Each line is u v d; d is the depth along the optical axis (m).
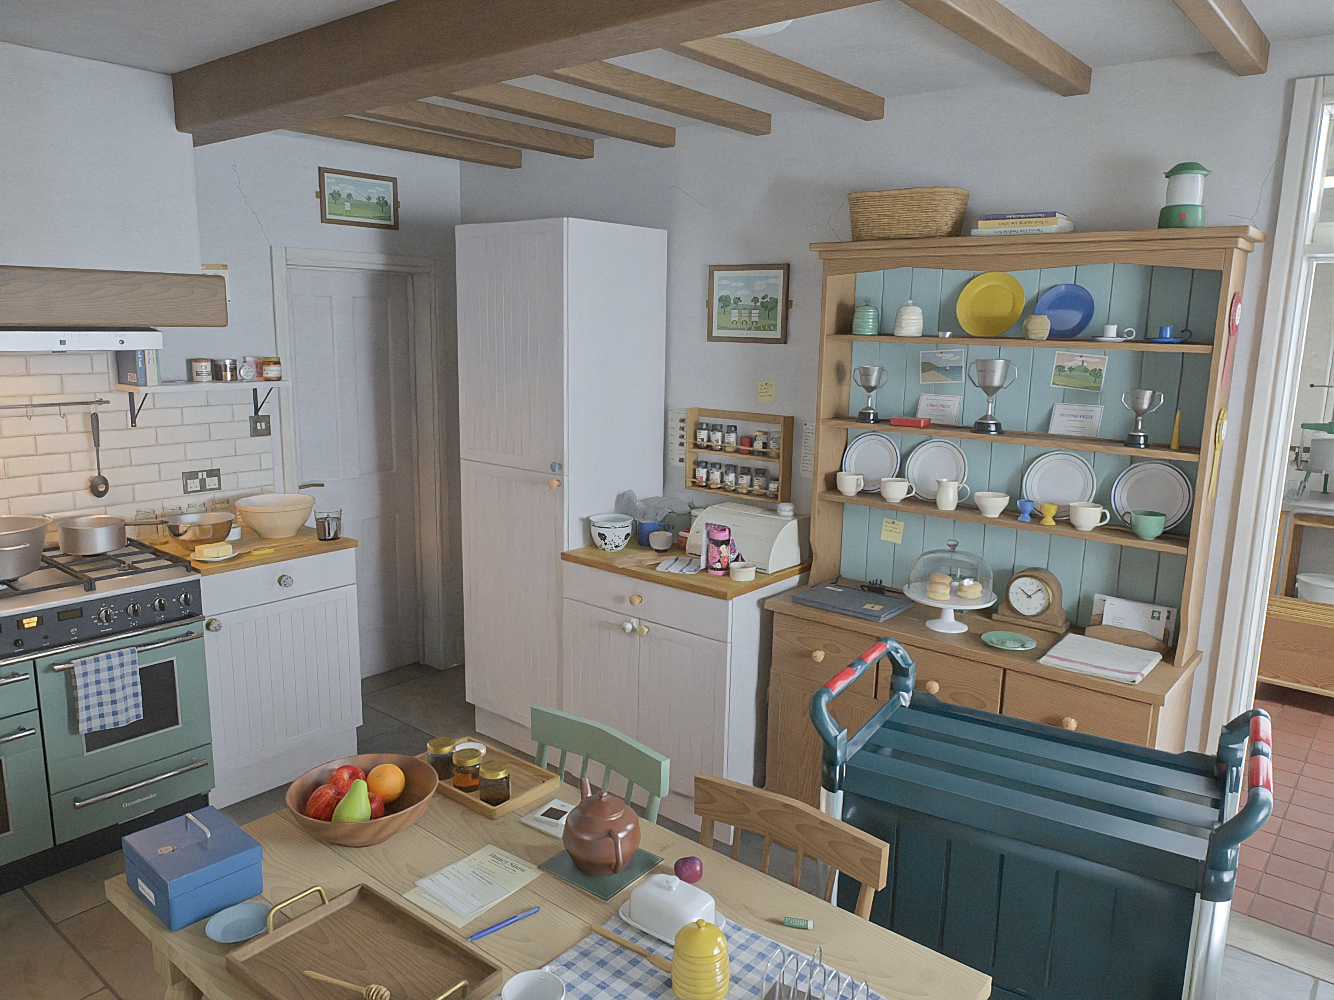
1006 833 1.685
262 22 2.408
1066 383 2.827
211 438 3.741
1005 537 3.010
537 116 3.149
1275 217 2.464
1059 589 2.856
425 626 4.815
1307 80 2.369
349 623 3.661
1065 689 2.537
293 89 2.536
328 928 1.561
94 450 3.425
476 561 3.849
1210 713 2.718
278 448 3.968
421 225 4.358
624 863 1.719
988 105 2.889
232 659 3.318
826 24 2.338
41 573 3.120
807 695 3.074
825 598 3.060
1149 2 2.136
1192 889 1.539
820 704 1.837
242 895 1.631
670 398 3.838
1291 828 3.418
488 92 2.951
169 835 1.670
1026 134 2.830
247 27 2.453
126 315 2.926
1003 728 2.078
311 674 3.565
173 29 2.483
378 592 4.646
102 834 3.087
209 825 1.704
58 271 2.771
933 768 1.885
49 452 3.312
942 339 2.868
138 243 2.946
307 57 2.476
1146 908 1.581
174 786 3.183
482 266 3.588
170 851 1.618
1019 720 2.082
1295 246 2.428
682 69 2.786
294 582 3.460
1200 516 2.482
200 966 1.473
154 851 1.620
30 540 2.909
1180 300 2.608
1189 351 2.451
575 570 3.467
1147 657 2.597
